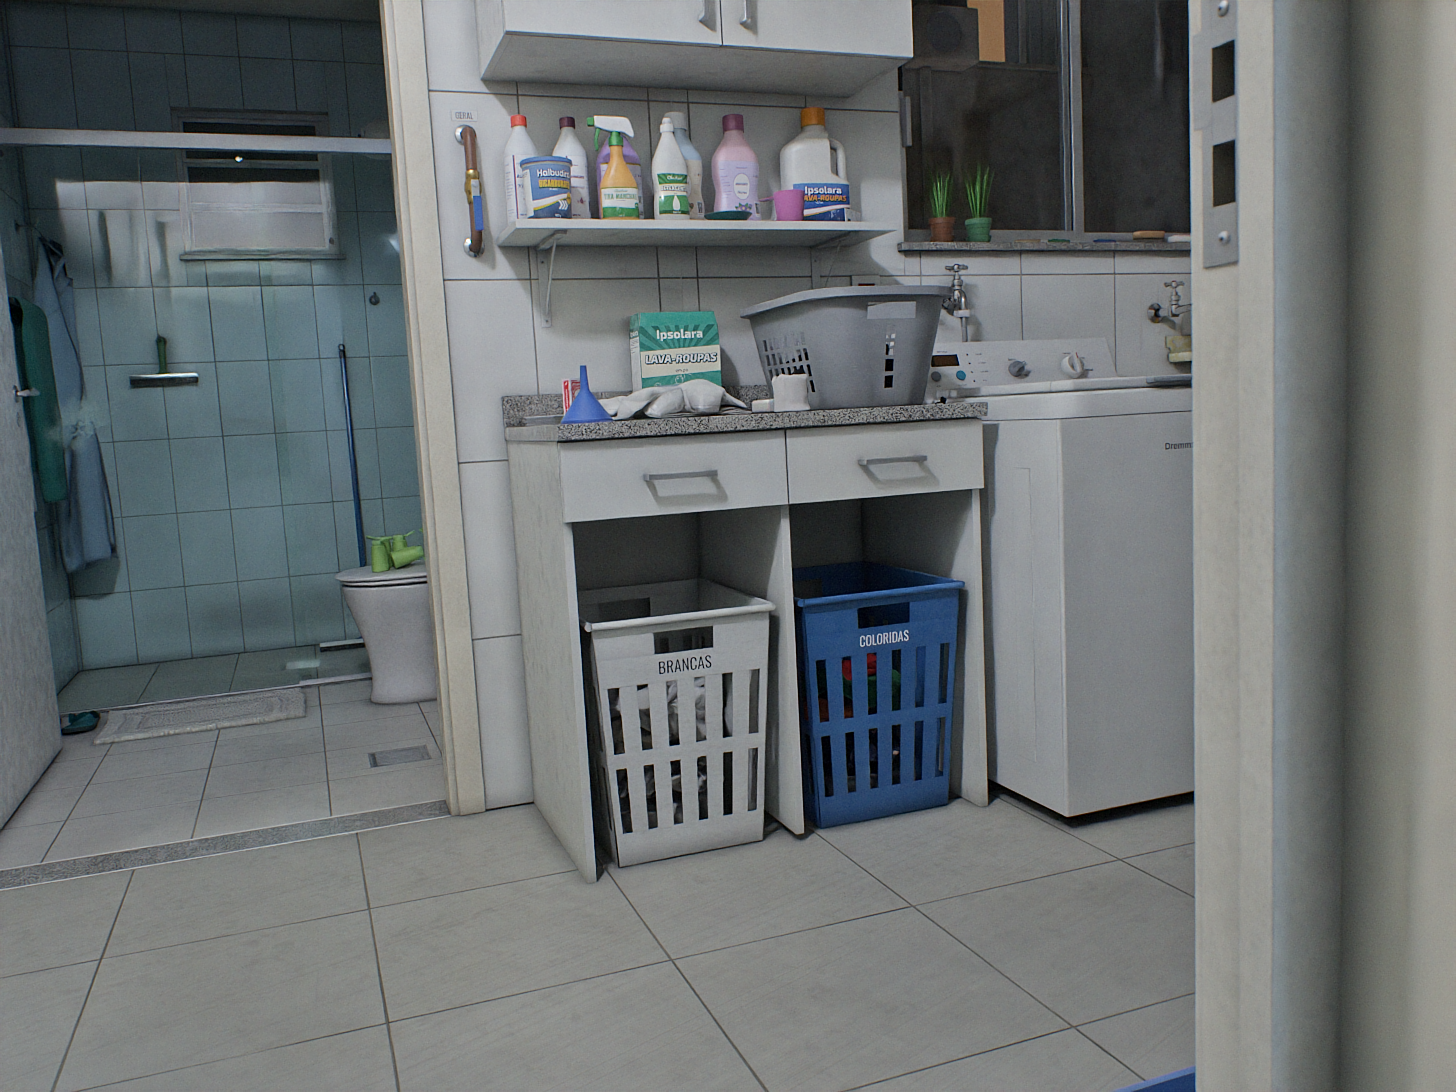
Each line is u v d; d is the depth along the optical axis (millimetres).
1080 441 2258
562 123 2500
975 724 2496
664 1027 1668
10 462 3103
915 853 2268
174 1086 1580
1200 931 628
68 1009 1814
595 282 2639
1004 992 1715
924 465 2357
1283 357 527
